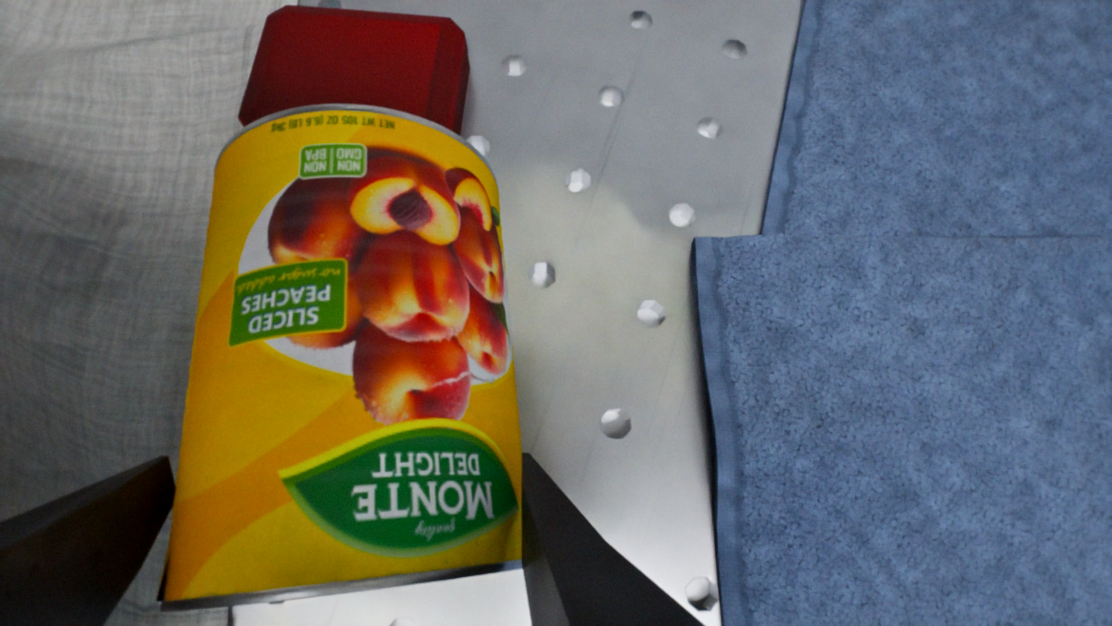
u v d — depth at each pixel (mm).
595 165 273
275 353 109
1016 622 217
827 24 298
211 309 121
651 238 263
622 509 228
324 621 213
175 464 225
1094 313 247
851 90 287
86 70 260
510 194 267
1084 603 220
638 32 297
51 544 91
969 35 300
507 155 273
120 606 185
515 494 125
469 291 130
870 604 217
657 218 266
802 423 224
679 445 237
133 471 111
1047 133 284
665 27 299
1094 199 273
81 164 252
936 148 278
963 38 299
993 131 283
